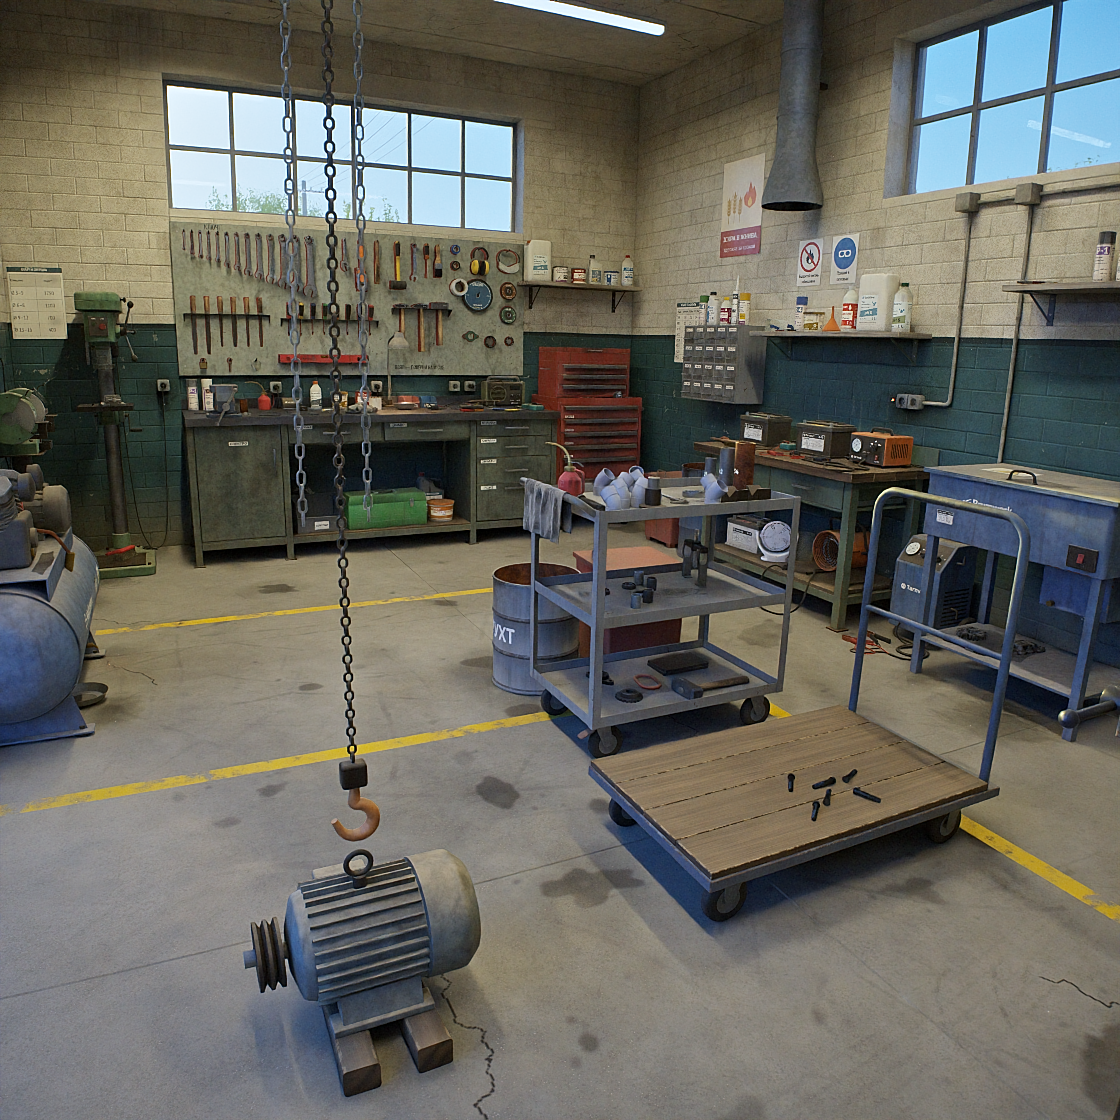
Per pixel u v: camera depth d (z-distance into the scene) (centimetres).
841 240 453.8
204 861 215.8
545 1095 149.5
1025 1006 171.1
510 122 598.1
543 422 577.0
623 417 620.4
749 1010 170.9
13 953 178.1
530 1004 171.5
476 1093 149.4
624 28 501.8
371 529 541.9
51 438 502.7
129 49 472.4
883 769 233.6
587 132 609.6
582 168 614.3
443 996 173.0
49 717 277.0
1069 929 195.3
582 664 318.0
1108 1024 165.4
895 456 406.3
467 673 348.4
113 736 282.5
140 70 477.5
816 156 464.7
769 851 193.9
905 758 240.2
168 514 543.5
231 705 310.7
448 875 165.3
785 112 441.0
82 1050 153.8
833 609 412.3
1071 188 332.2
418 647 376.7
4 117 453.1
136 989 170.4
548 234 614.8
